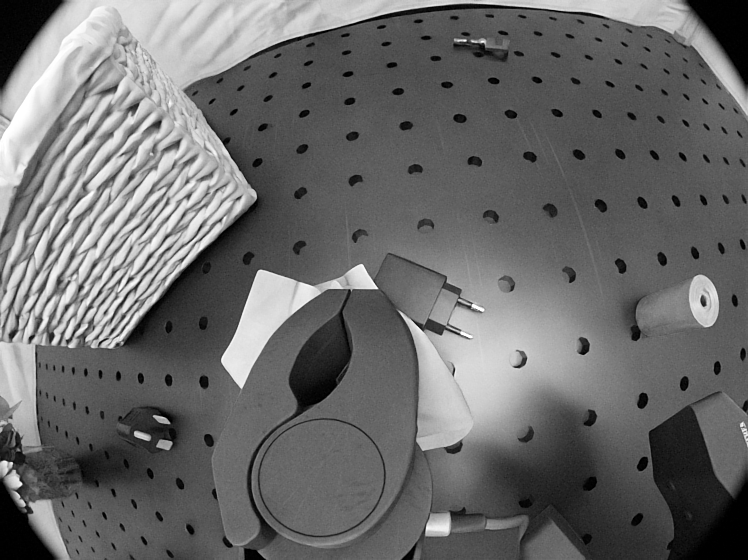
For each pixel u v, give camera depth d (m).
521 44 0.253
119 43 0.106
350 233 0.229
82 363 0.271
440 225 0.216
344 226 0.232
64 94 0.072
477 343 0.190
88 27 0.061
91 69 0.076
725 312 0.142
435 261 0.210
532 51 0.247
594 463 0.149
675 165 0.182
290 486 0.069
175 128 0.144
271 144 0.274
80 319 0.178
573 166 0.205
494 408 0.177
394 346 0.110
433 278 0.184
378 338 0.115
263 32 0.316
